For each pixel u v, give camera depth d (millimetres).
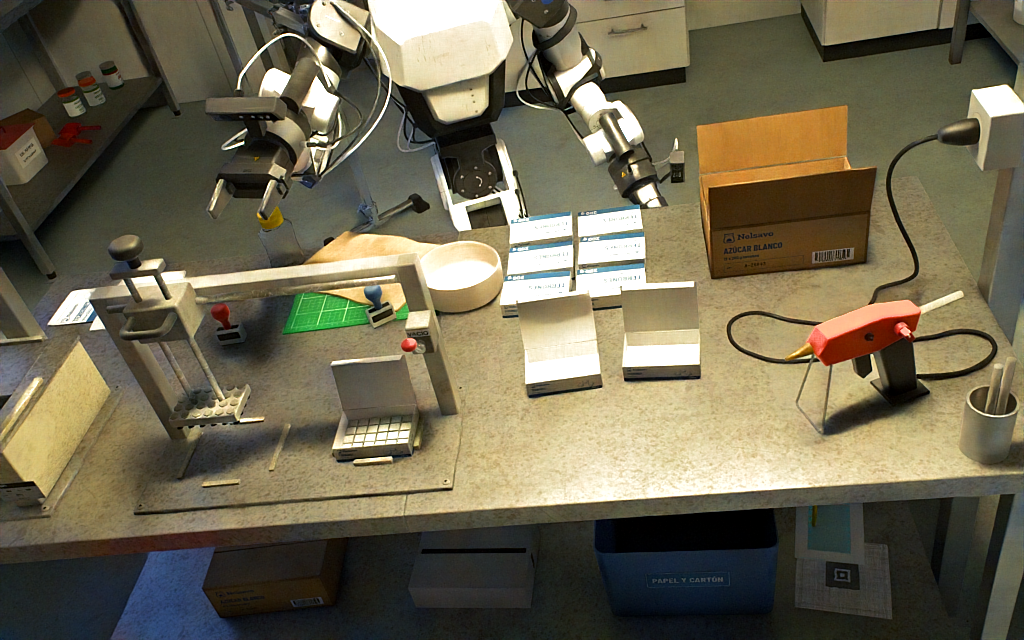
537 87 4162
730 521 1982
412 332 1291
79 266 3809
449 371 1406
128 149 4659
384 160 4099
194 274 1933
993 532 1362
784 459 1276
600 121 1910
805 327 1480
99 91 4522
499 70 1934
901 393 1325
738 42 4418
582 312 1483
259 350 1685
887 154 3426
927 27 3914
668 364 1465
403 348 1234
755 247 1572
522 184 3724
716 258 1590
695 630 1802
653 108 4043
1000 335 1393
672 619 1829
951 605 1950
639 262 1658
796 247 1568
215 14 3850
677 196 3453
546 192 3642
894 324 1236
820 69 4051
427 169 3964
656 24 3955
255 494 1388
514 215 2081
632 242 1695
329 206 3855
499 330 1610
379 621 1943
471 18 1811
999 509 1326
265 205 1385
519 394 1472
